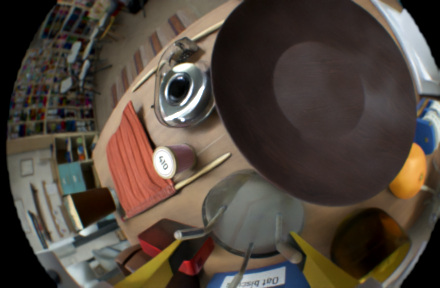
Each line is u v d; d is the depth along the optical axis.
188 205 0.163
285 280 0.096
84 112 1.452
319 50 0.100
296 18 0.086
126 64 1.312
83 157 1.259
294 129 0.115
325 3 0.060
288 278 0.097
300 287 0.075
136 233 0.224
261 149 0.094
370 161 0.073
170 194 0.161
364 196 0.060
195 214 0.161
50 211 0.537
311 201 0.072
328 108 0.105
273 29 0.097
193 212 0.162
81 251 0.706
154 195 0.171
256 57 0.107
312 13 0.076
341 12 0.058
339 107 0.101
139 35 1.230
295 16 0.085
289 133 0.112
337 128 0.103
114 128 0.209
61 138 0.957
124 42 1.356
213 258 0.162
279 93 0.118
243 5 0.074
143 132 0.169
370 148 0.078
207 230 0.092
